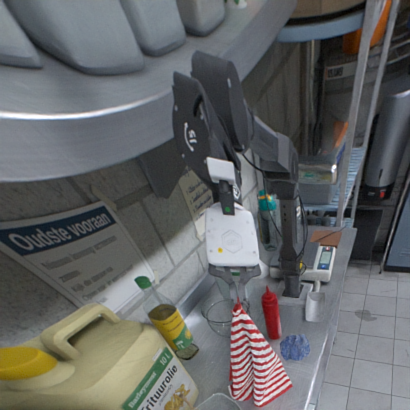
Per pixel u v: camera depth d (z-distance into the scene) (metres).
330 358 2.000
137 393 0.514
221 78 0.433
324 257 1.111
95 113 0.420
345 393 1.785
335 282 1.093
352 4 1.108
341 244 1.297
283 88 1.647
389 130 2.019
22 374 0.424
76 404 0.438
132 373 0.495
